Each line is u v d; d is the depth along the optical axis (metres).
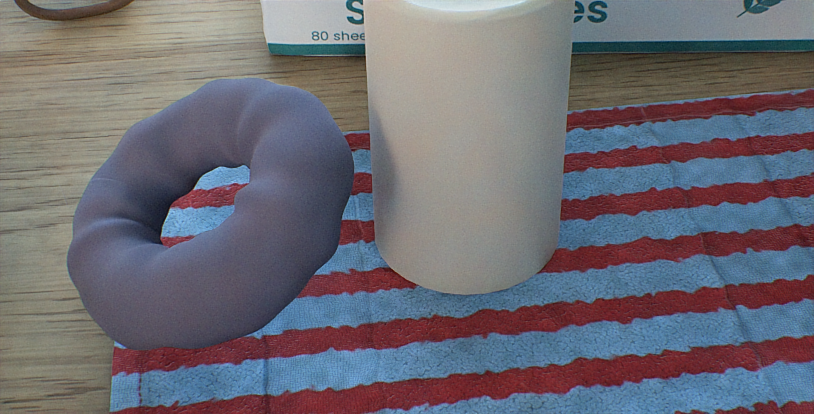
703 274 0.412
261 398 0.376
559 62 0.369
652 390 0.376
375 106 0.382
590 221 0.433
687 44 0.510
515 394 0.375
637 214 0.435
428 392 0.377
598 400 0.373
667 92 0.494
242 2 0.550
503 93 0.361
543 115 0.374
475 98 0.360
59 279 0.420
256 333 0.396
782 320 0.397
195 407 0.374
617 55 0.514
